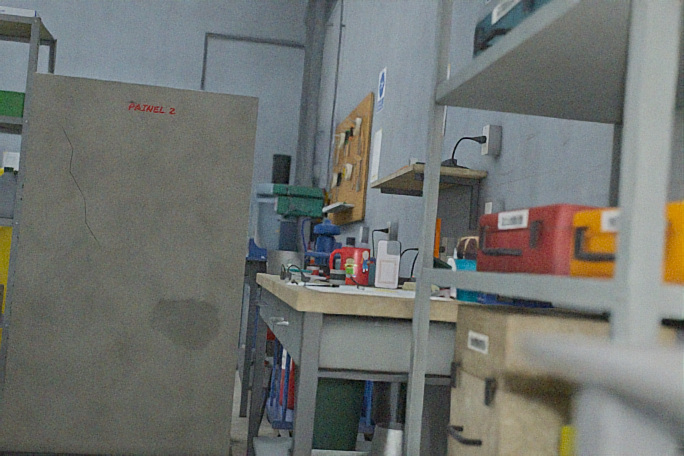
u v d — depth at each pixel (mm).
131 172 3428
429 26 3808
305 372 1742
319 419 3104
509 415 1350
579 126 2097
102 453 3379
